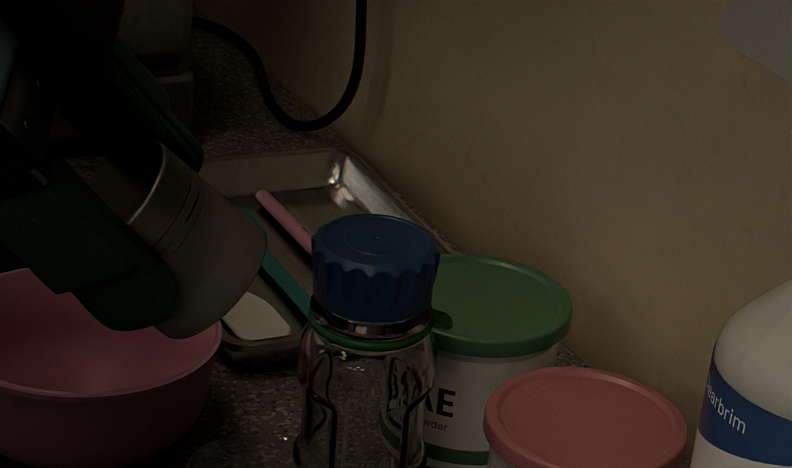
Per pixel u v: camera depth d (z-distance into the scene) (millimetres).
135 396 798
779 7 849
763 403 657
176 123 630
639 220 977
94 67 598
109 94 611
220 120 1212
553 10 1012
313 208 1119
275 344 932
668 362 976
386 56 1184
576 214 1027
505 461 791
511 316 882
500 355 859
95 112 617
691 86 919
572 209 1030
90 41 538
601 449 791
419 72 1151
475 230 1125
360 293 766
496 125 1084
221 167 1107
